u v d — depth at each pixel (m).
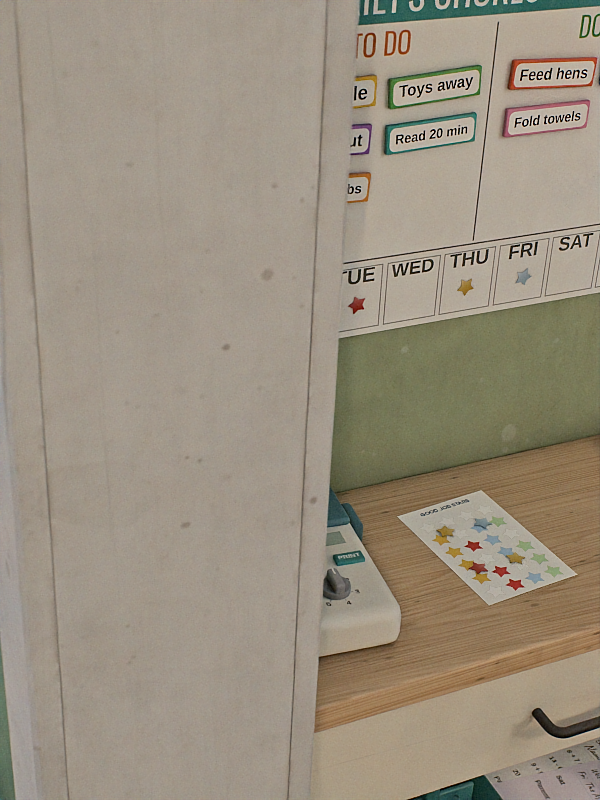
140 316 0.675
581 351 1.373
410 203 1.188
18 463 0.687
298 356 0.728
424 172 1.178
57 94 0.601
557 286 1.308
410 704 1.104
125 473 0.718
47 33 0.586
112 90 0.611
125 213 0.644
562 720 1.224
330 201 0.689
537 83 1.175
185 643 0.796
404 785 1.173
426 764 1.171
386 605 1.109
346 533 1.192
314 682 0.860
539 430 1.403
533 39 1.158
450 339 1.292
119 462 0.713
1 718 1.044
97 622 0.760
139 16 0.599
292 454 0.760
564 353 1.364
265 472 0.758
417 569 1.220
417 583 1.202
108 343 0.675
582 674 1.202
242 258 0.683
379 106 1.127
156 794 0.849
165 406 0.708
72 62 0.597
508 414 1.373
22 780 0.859
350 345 1.245
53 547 0.722
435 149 1.171
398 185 1.173
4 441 0.689
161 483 0.731
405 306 1.241
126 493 0.725
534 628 1.155
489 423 1.368
